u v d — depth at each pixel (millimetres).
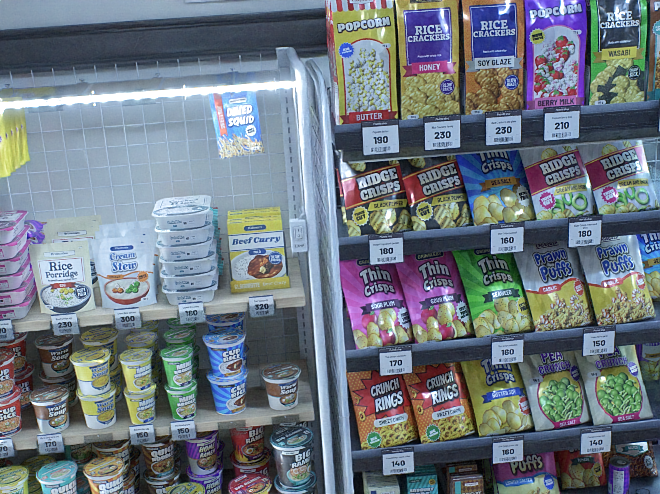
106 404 2153
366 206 2077
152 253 2149
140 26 2290
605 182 2123
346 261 2199
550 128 1929
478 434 2291
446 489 2364
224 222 2480
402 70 1897
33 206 2418
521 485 2340
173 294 2085
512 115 1911
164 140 2399
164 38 2299
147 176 2423
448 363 2287
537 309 2193
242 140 1976
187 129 2396
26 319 2074
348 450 2094
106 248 2075
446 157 2122
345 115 1910
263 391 2301
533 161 2119
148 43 2298
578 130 1937
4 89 2175
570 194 2113
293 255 2385
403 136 1907
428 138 1910
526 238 2072
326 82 2395
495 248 2069
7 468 2202
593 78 1934
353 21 1863
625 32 1914
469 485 2271
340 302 1996
